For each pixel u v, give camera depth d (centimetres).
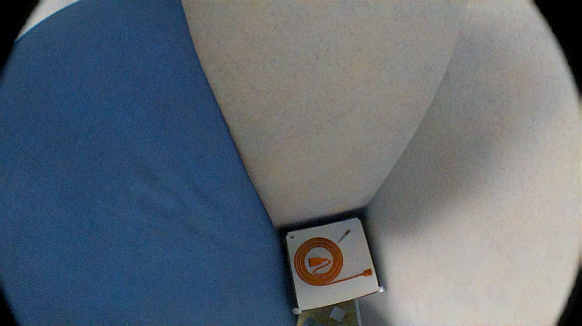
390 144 43.3
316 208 73.0
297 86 26.5
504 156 15.5
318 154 42.6
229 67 21.8
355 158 46.5
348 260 71.0
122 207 6.7
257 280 30.2
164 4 8.3
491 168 18.9
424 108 32.9
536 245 7.9
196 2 12.9
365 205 82.1
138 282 6.5
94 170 5.0
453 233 30.2
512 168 14.1
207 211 17.1
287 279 92.4
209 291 13.2
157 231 9.2
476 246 22.8
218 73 22.1
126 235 6.6
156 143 10.5
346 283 66.4
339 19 17.5
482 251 20.9
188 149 15.2
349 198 70.3
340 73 25.1
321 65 23.7
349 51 21.8
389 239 63.0
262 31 18.2
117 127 6.6
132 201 7.5
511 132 13.1
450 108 26.1
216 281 15.1
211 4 13.7
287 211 70.4
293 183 52.5
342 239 75.7
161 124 11.2
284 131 34.6
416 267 45.3
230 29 17.1
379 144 42.7
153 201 9.4
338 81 26.4
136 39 6.7
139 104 8.5
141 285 6.6
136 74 7.7
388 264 64.7
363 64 23.8
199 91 17.6
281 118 31.7
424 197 40.7
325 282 66.8
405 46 20.5
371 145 42.6
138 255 7.1
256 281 29.4
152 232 8.7
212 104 21.2
